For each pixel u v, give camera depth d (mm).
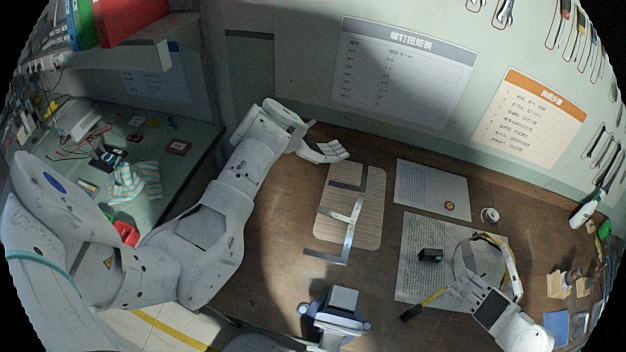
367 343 567
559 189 849
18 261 58
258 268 676
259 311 602
